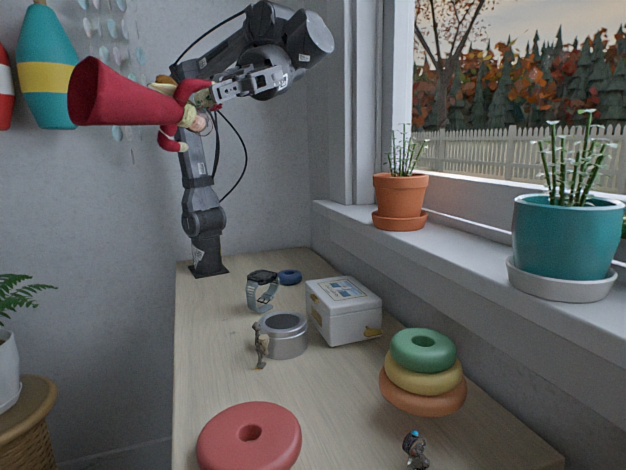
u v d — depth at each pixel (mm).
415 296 629
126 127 868
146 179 958
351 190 817
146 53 899
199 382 498
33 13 751
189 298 765
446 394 382
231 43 685
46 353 970
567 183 317
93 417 1044
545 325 327
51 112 782
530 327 394
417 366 378
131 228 972
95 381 1025
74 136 889
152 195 971
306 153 1076
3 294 730
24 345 950
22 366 959
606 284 317
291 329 542
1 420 734
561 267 320
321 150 977
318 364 532
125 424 1077
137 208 966
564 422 388
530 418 428
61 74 771
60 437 1027
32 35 745
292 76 598
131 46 886
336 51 783
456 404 379
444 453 377
